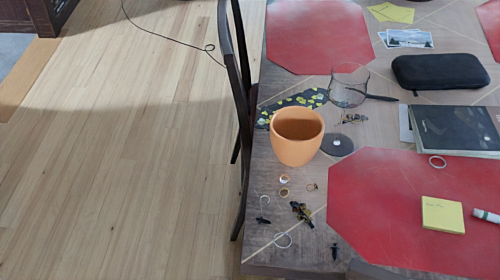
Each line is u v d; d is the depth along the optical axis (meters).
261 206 0.970
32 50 2.787
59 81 2.561
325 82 1.253
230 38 1.394
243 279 1.668
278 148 0.999
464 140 1.055
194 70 2.576
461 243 0.883
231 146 2.144
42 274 1.720
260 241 0.910
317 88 1.233
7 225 1.885
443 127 1.087
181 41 2.789
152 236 1.816
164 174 2.041
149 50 2.737
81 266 1.736
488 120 1.097
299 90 1.234
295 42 1.391
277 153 1.020
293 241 0.906
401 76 1.205
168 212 1.894
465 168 1.014
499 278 0.830
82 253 1.775
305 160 1.014
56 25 2.861
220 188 1.971
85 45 2.807
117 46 2.783
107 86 2.509
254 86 1.724
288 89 1.239
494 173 1.000
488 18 1.436
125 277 1.695
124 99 2.424
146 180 2.021
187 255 1.748
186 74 2.553
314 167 1.039
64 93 2.483
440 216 0.918
